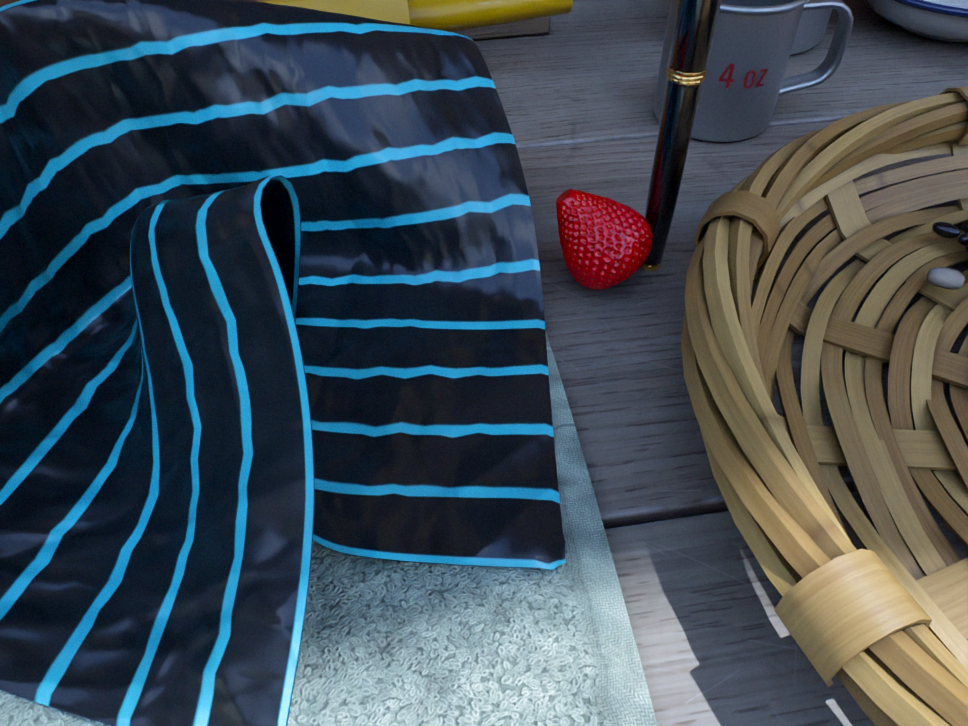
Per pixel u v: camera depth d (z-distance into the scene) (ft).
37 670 0.594
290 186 0.581
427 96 0.897
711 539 0.698
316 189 0.894
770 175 0.884
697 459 0.763
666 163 0.861
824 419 0.800
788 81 1.244
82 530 0.682
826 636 0.497
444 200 0.896
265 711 0.502
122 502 0.693
